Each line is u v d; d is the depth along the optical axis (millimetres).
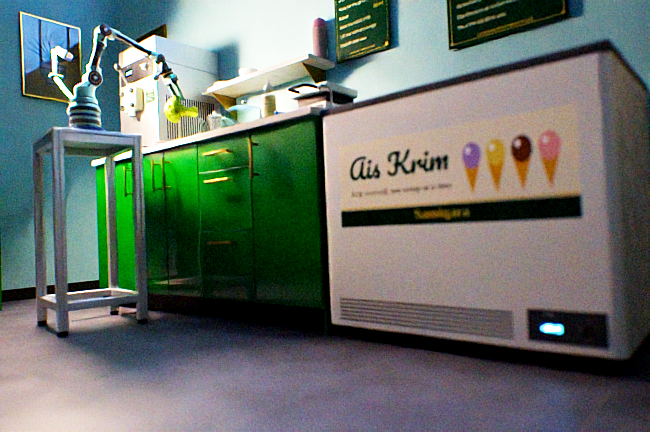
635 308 1347
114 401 1253
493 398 1157
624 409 1060
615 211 1253
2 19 3507
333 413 1106
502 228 1430
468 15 2159
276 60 2967
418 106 1604
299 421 1069
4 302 3388
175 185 2506
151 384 1382
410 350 1622
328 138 1851
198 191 2383
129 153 2756
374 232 1719
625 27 1799
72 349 1861
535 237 1372
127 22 4092
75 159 3833
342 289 1813
